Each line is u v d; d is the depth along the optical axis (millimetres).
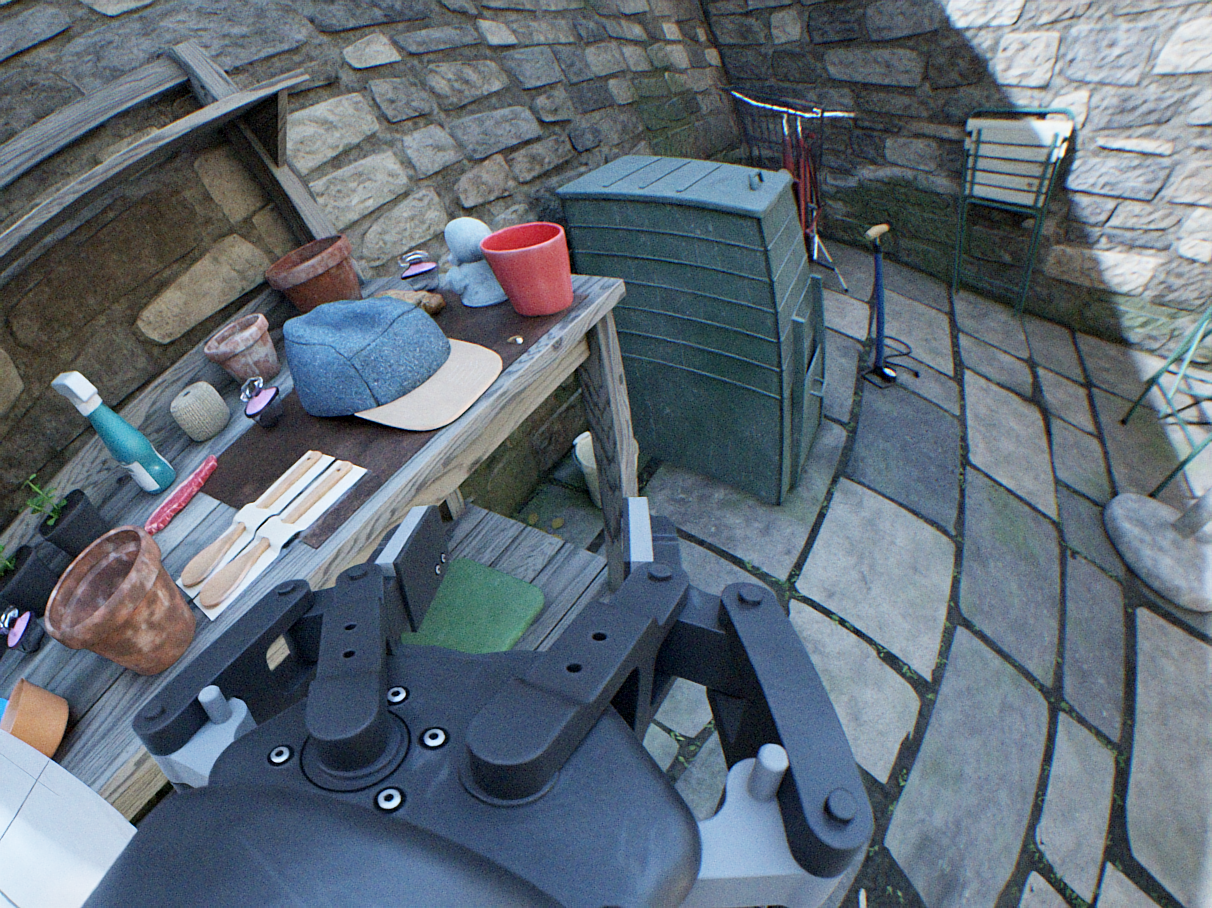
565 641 79
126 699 536
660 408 1094
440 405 480
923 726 545
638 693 81
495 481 1331
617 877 55
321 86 577
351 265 679
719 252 586
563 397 1294
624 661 71
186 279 735
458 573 1121
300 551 500
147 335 766
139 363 790
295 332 536
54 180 553
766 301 579
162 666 517
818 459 891
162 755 120
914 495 641
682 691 959
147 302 742
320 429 595
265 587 501
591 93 667
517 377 461
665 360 961
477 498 1333
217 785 60
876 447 752
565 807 65
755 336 674
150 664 509
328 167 700
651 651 78
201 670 125
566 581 990
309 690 91
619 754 67
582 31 484
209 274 745
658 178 610
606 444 650
